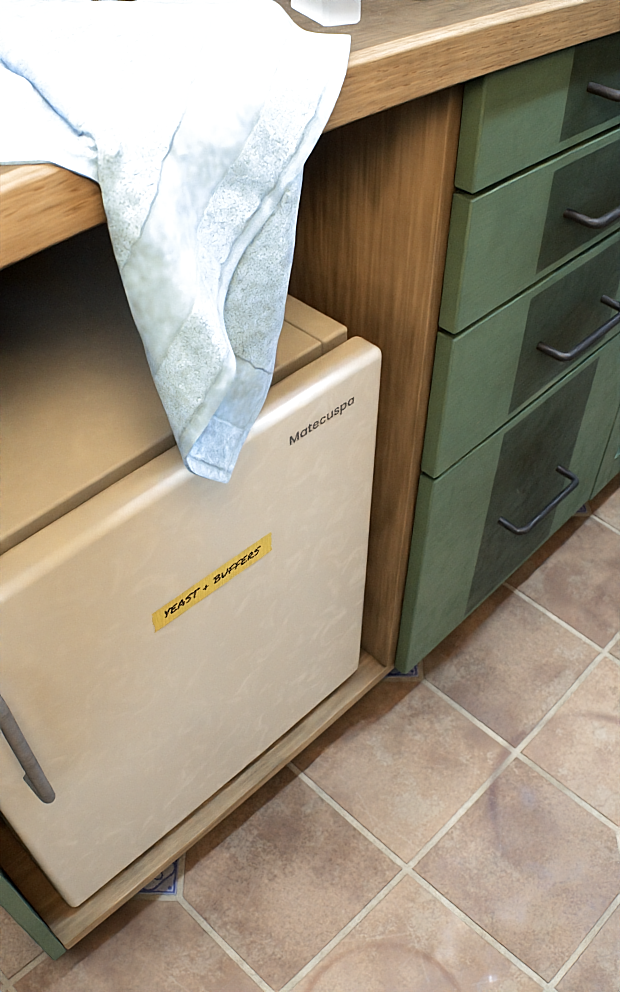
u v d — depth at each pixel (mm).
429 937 959
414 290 698
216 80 391
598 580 1342
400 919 974
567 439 1067
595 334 856
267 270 460
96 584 594
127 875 884
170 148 378
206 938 955
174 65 389
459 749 1137
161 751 791
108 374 683
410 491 854
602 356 1008
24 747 566
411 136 613
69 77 384
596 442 1170
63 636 596
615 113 714
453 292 683
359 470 788
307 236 758
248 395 515
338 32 480
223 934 959
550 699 1191
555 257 773
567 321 871
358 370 700
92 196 370
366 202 683
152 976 920
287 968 932
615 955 936
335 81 428
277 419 653
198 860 1024
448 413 775
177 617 692
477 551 1031
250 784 965
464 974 926
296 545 775
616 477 1505
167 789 843
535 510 1120
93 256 813
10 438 630
